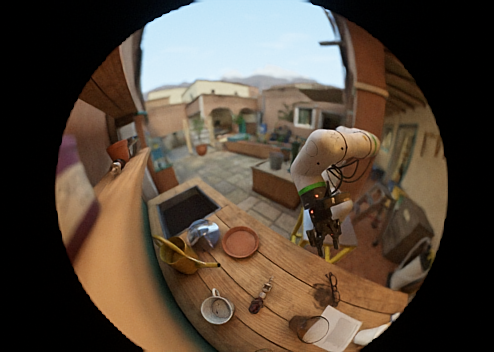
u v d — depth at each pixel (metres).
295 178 0.362
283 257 0.368
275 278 0.300
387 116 1.501
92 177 0.117
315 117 4.543
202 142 5.053
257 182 1.923
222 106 5.583
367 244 0.900
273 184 1.684
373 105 0.397
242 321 0.172
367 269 0.624
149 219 0.503
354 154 0.266
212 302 0.214
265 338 0.116
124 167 0.169
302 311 0.182
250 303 0.228
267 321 0.170
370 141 0.249
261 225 0.509
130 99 0.184
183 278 0.277
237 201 1.866
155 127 5.276
